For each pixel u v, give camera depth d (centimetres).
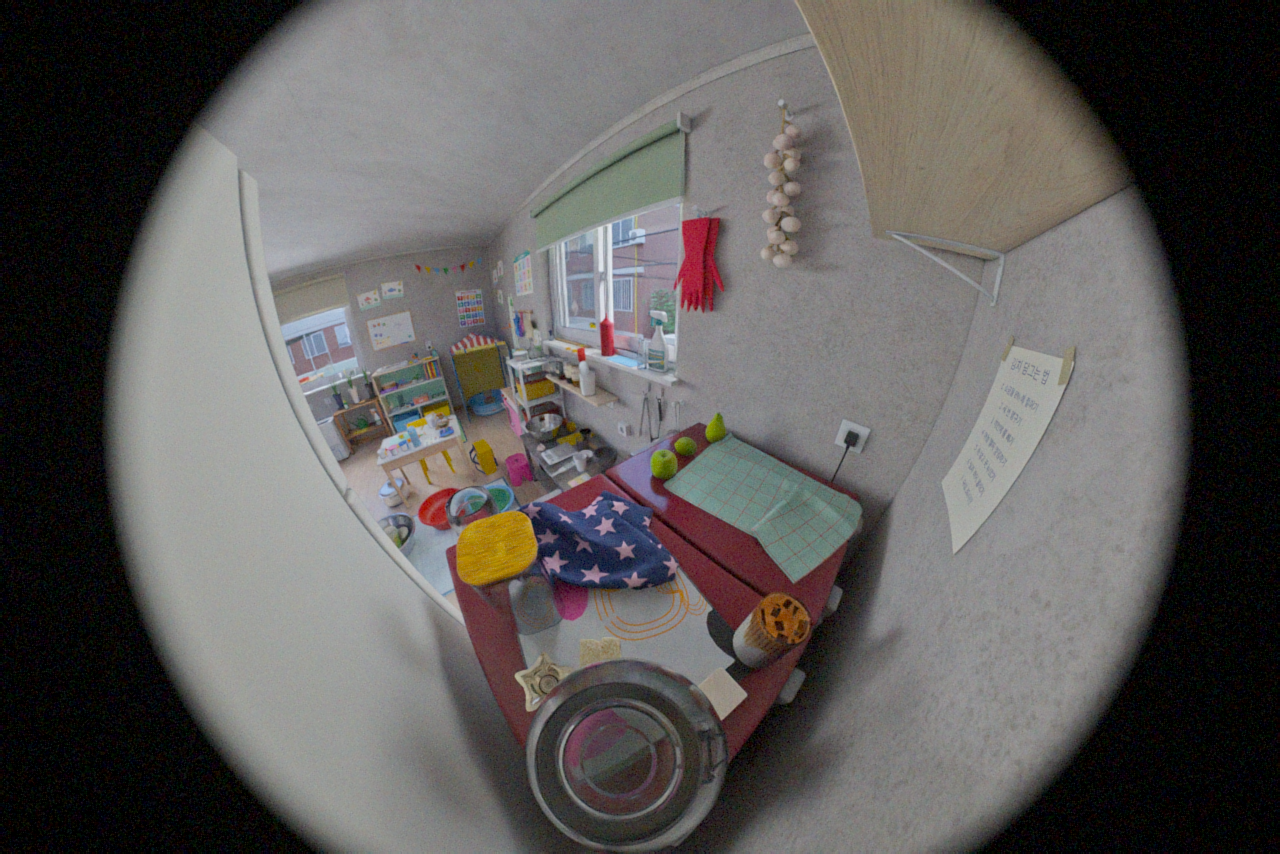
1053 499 7.1
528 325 210.5
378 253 179.4
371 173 60.3
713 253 76.3
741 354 82.8
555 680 23.8
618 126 76.5
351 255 150.9
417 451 157.6
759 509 58.3
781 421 79.4
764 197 56.9
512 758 22.3
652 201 82.5
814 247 53.8
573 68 41.2
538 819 12.5
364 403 215.6
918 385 45.7
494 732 25.1
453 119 51.1
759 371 79.9
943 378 40.5
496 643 30.0
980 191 10.2
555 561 45.0
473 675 35.3
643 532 50.7
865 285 48.3
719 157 59.4
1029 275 12.2
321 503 19.4
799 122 39.2
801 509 57.3
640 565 43.1
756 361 79.6
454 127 56.0
